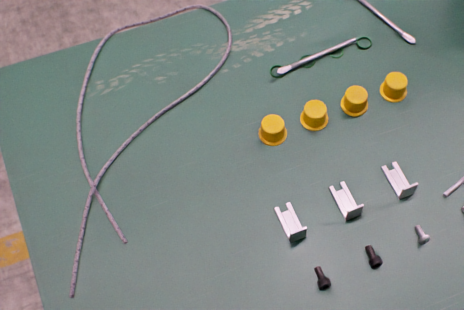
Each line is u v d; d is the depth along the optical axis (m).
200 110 0.505
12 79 0.510
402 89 0.506
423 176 0.487
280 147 0.493
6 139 0.484
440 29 0.555
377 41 0.546
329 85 0.522
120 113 0.500
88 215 0.459
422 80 0.529
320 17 0.555
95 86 0.510
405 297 0.443
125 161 0.481
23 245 1.344
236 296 0.437
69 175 0.473
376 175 0.486
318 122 0.494
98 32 1.612
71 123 0.494
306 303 0.437
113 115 0.499
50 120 0.494
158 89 0.512
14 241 1.347
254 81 0.520
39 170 0.474
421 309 0.439
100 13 1.641
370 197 0.477
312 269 0.449
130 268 0.443
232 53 0.532
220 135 0.495
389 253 0.457
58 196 0.465
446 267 0.454
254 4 0.558
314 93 0.518
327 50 0.531
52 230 0.453
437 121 0.511
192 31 0.541
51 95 0.505
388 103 0.517
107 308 0.429
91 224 0.456
